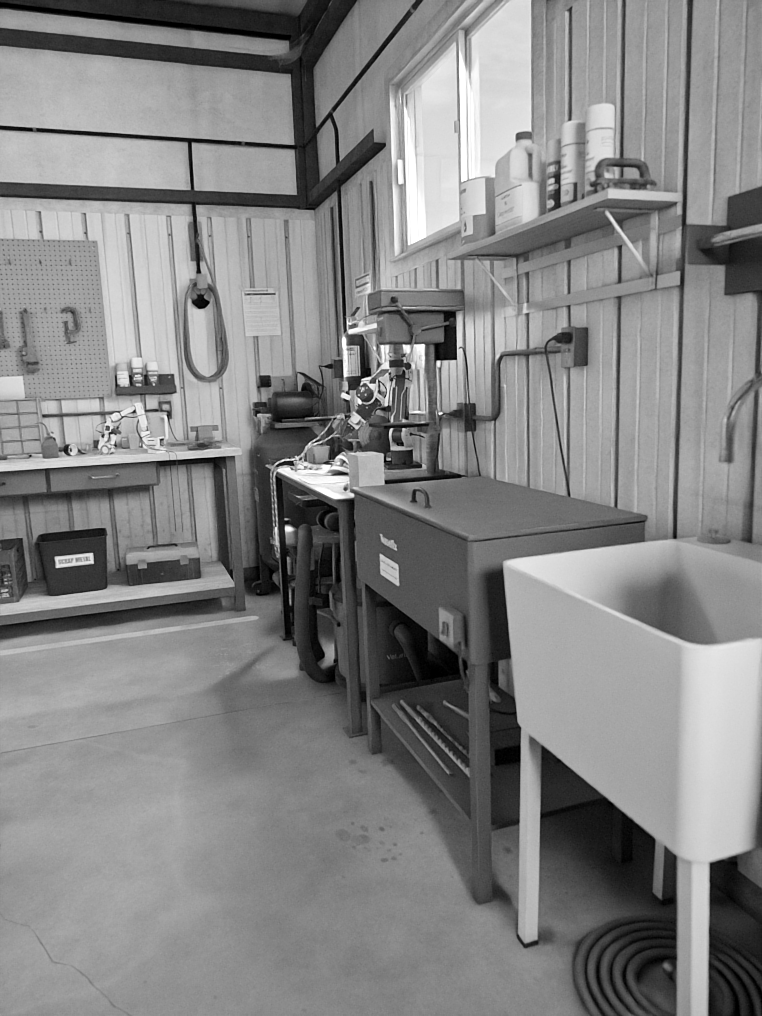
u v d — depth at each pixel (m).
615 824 1.901
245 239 4.447
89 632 3.863
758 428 1.552
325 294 4.494
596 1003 1.467
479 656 1.652
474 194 2.232
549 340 2.062
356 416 2.796
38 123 4.016
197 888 1.862
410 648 2.700
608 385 2.008
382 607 2.779
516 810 1.804
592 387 2.076
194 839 2.064
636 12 1.780
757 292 1.535
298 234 4.545
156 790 2.323
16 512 4.249
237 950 1.653
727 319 1.603
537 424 2.365
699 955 1.120
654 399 1.842
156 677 3.229
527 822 1.568
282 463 3.416
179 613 4.129
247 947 1.661
